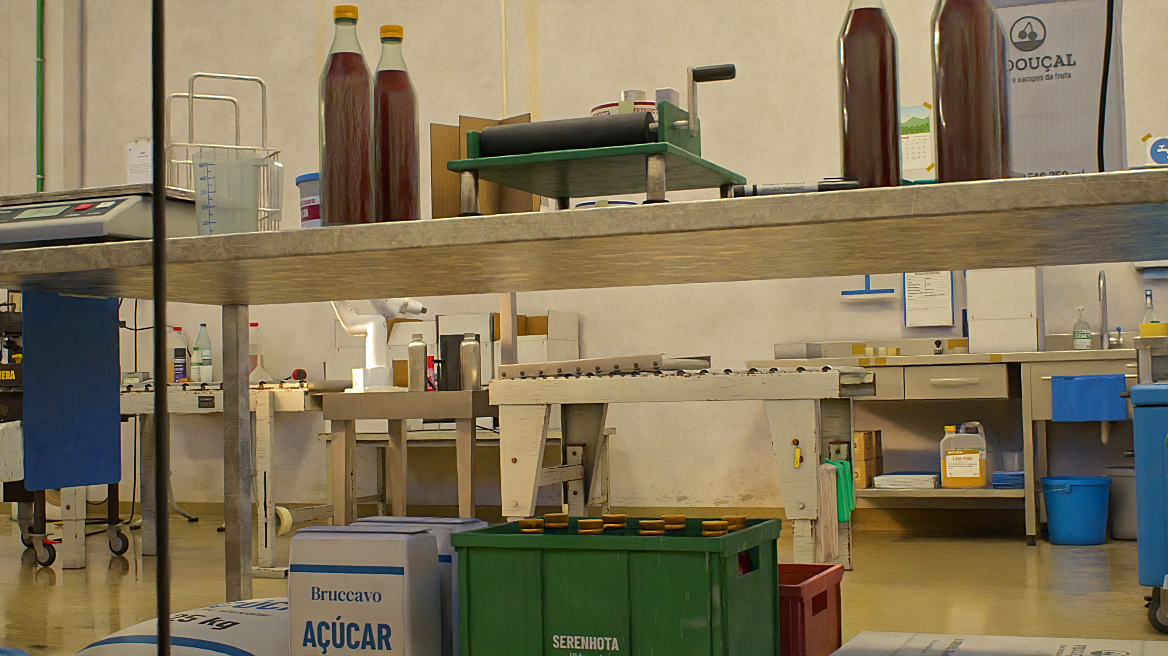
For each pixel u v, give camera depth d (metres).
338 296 2.618
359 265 2.017
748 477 7.399
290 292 2.495
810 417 5.054
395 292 2.550
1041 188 1.544
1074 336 6.730
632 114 1.816
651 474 7.587
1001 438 6.955
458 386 5.809
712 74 1.784
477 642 1.858
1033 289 6.321
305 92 8.417
